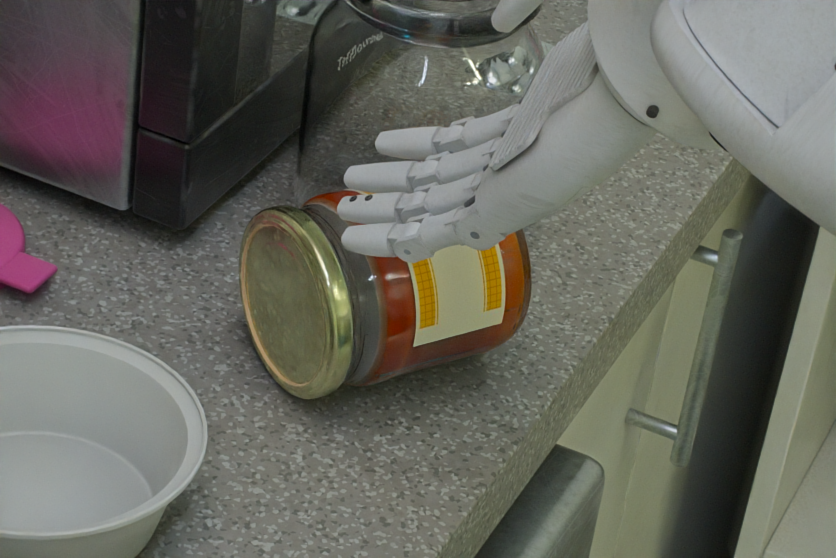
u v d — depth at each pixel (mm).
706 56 685
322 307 971
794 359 1531
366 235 920
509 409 1033
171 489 891
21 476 948
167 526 938
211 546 931
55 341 962
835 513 1670
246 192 1157
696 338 1561
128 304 1064
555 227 1165
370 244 918
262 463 979
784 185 677
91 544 879
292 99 1164
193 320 1060
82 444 970
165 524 939
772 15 677
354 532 949
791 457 1595
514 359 1065
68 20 1062
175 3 1031
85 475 954
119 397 962
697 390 1391
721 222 1503
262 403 1014
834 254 1481
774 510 1607
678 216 1189
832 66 673
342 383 1034
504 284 1012
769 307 1813
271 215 994
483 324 1015
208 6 1034
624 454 1462
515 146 846
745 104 675
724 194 1261
